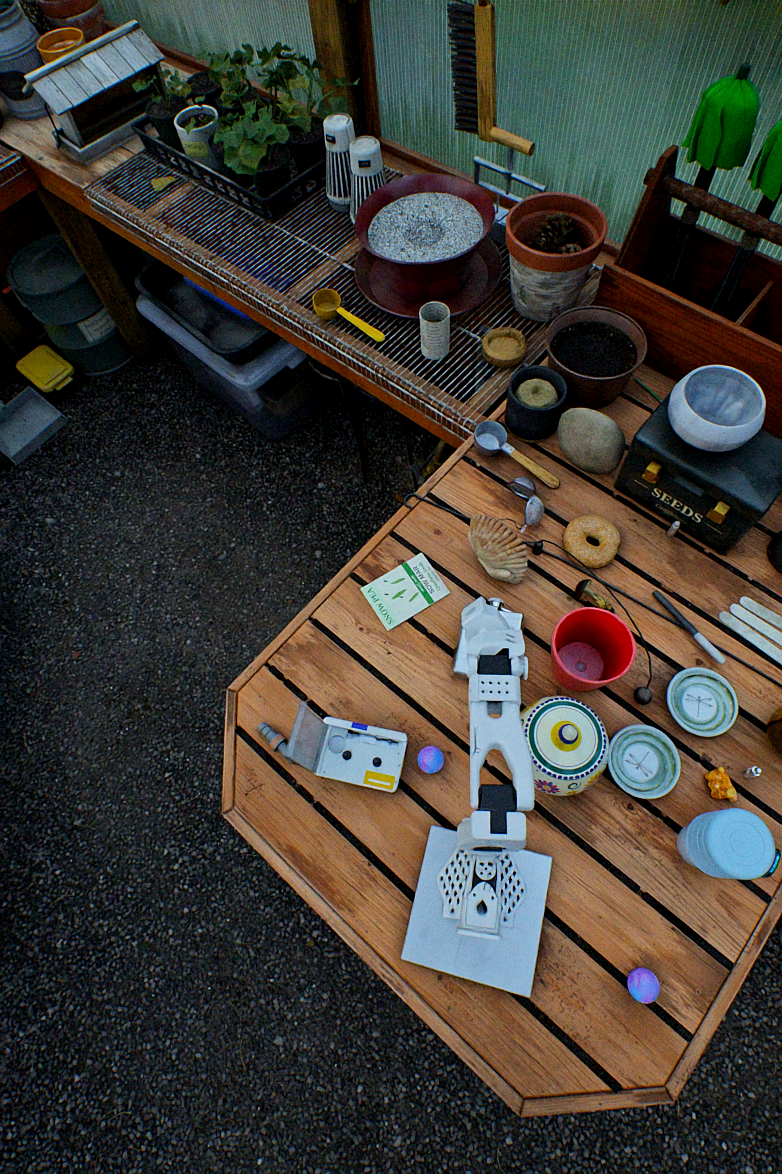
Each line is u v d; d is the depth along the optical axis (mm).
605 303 1055
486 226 1101
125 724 1707
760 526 949
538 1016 701
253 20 1447
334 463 2039
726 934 723
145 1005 1417
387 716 859
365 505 1954
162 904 1504
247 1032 1385
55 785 1648
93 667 1785
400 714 859
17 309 2275
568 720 738
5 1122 1332
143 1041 1388
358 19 1240
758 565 921
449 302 1188
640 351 1002
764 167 842
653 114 1024
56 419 2182
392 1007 1390
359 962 1428
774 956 1384
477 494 1003
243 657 1765
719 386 854
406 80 1295
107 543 1961
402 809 806
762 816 775
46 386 2154
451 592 932
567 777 717
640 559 937
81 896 1525
